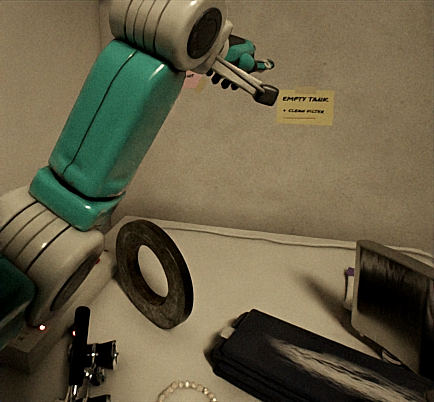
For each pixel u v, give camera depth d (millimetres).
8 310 173
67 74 702
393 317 334
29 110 590
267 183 709
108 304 480
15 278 190
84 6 767
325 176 659
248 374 319
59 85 675
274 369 305
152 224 433
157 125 234
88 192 221
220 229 711
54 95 659
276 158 697
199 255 608
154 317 430
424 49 568
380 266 347
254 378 315
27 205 233
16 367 363
